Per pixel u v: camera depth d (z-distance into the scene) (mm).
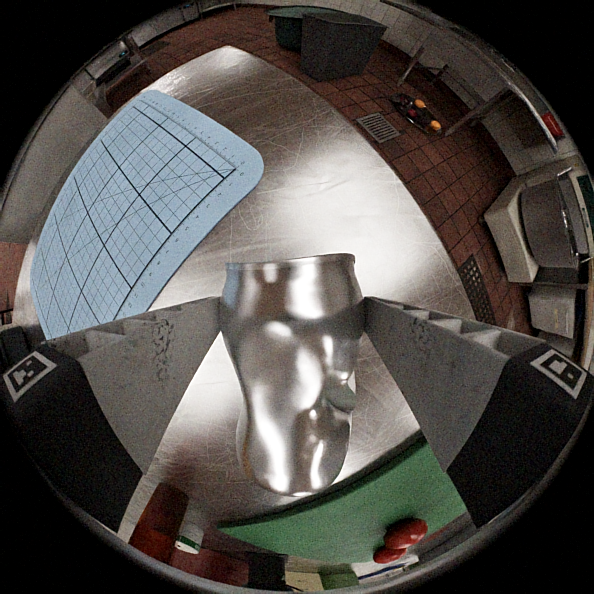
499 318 1159
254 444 82
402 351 61
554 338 861
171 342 53
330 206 135
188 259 131
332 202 134
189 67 114
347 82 985
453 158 1065
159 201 124
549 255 580
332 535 144
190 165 124
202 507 143
